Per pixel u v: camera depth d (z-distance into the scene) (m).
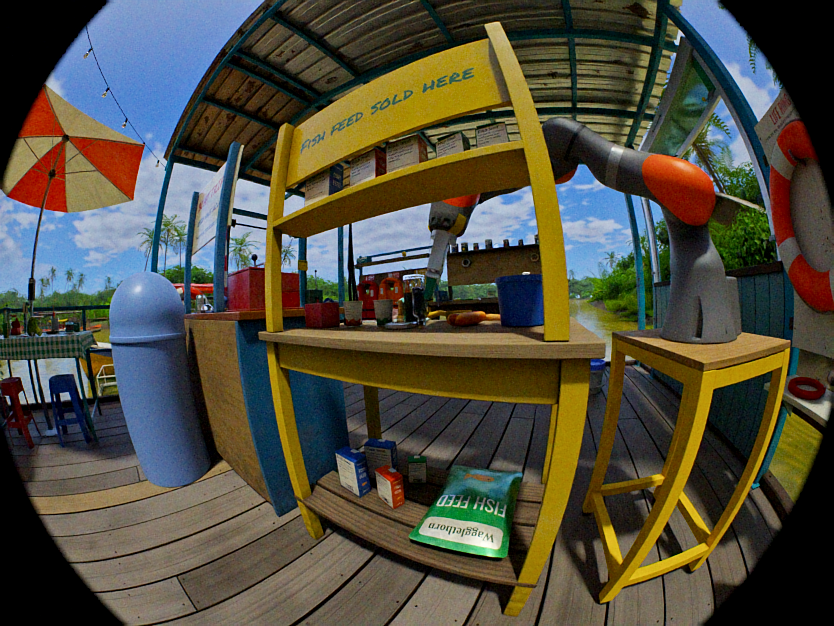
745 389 0.477
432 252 0.585
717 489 0.349
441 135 2.827
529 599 0.360
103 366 2.445
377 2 0.944
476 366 0.397
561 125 0.553
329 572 0.512
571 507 0.718
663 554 0.277
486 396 0.390
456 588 0.459
